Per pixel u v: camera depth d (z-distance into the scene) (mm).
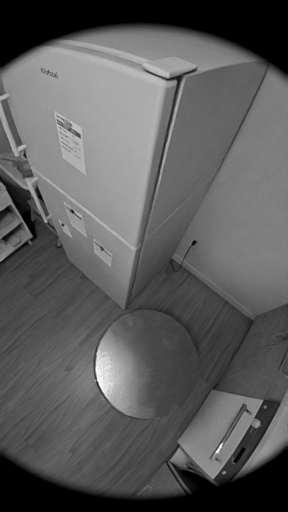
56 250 1969
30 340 1591
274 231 1140
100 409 1433
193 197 1046
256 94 753
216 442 961
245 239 1325
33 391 1431
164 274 1977
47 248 1968
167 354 1340
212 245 1574
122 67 339
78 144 588
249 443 763
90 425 1377
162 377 1274
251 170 1003
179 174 661
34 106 596
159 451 1340
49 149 725
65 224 1209
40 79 488
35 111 612
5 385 1420
